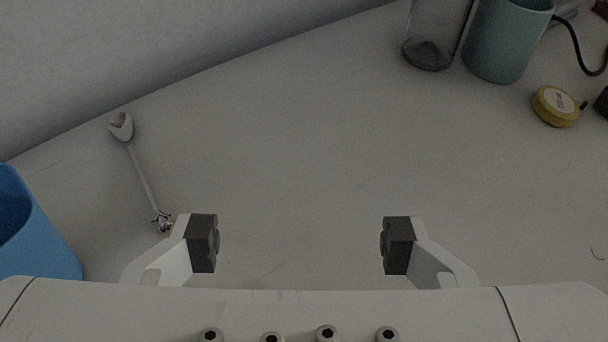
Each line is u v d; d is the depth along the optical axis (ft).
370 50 1.462
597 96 1.405
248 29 1.426
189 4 1.212
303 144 1.191
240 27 1.398
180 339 0.321
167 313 0.342
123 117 1.200
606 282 0.962
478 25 1.302
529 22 1.170
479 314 0.345
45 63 1.052
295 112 1.263
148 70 1.299
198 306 0.350
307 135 1.211
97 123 1.212
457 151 1.201
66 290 0.356
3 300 0.335
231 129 1.214
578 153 1.225
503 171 1.165
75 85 1.166
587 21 1.742
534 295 0.361
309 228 1.034
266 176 1.120
